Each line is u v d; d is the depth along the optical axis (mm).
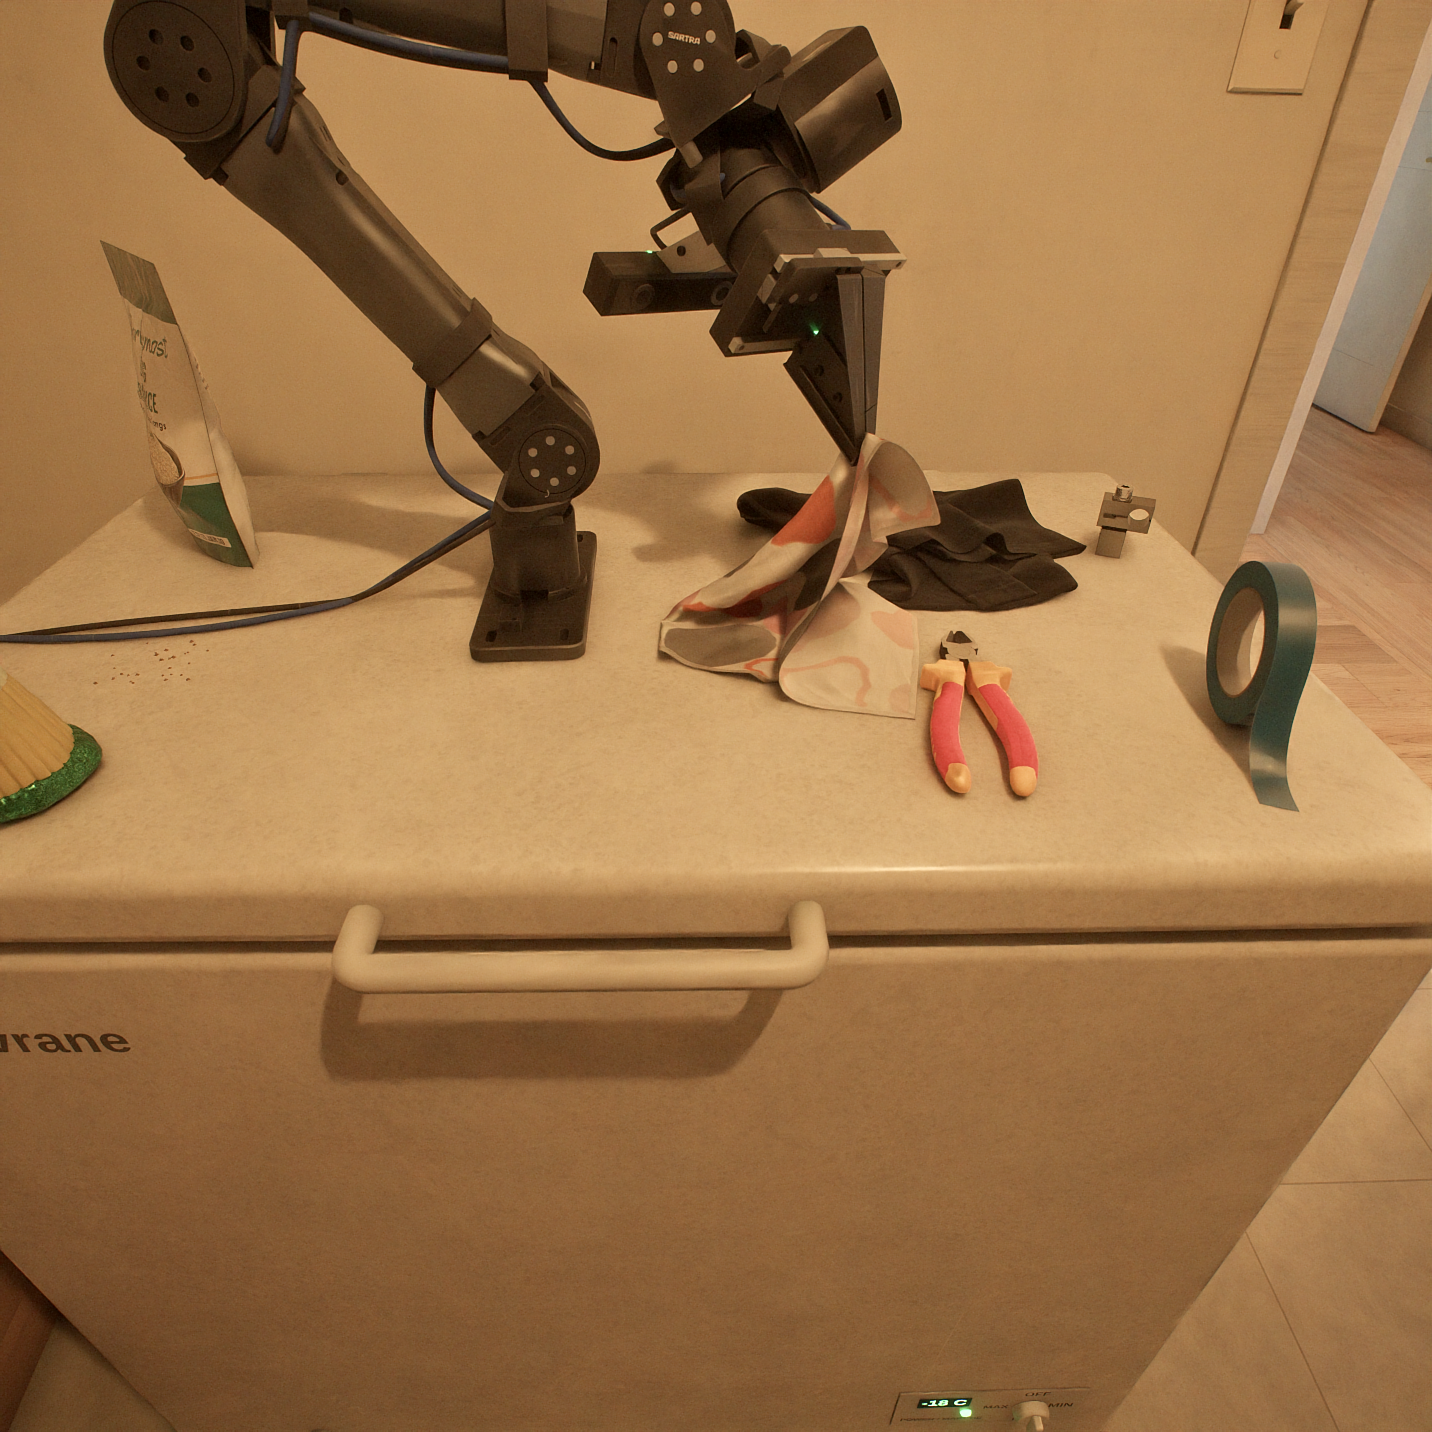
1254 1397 982
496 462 589
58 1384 988
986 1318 753
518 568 634
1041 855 455
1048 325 922
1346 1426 959
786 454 996
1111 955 489
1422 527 2918
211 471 674
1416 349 3611
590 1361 791
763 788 497
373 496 841
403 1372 800
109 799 488
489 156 829
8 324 903
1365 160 830
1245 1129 591
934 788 498
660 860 452
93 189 837
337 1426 876
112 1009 501
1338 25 780
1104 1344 790
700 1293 716
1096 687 580
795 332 526
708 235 554
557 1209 635
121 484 1002
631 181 842
